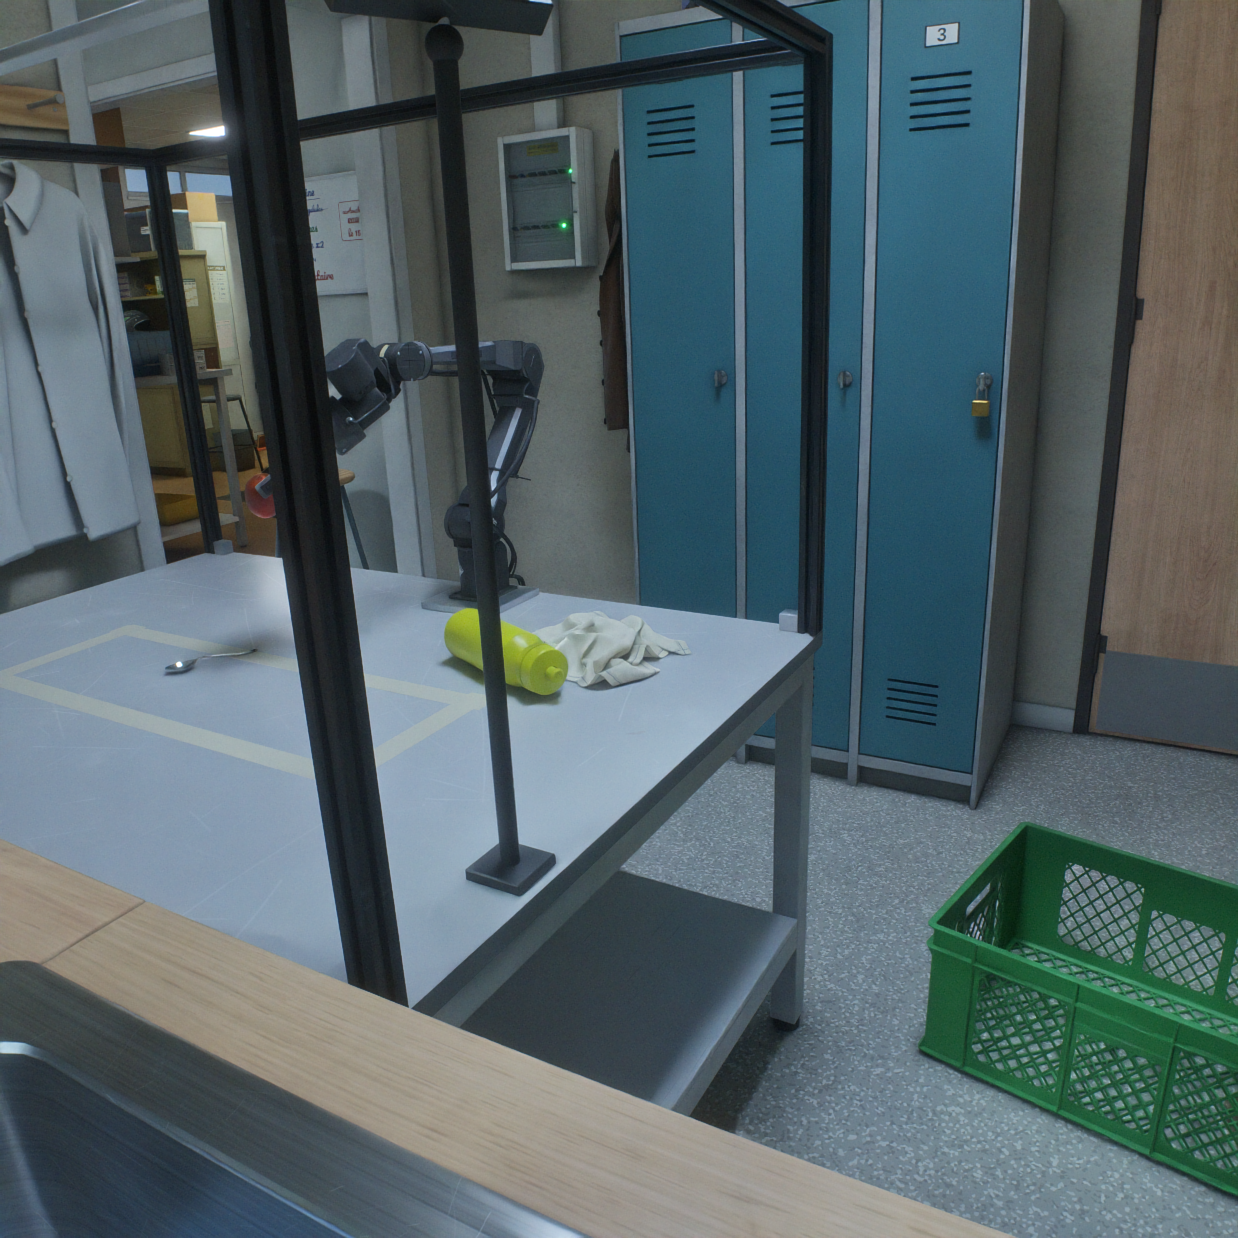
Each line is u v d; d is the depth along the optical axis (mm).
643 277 2387
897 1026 1692
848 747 2493
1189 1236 1273
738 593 2512
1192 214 2251
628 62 1362
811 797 2468
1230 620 2464
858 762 2487
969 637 2257
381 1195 350
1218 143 2184
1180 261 2292
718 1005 1426
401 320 3178
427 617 1642
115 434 2235
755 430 2364
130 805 1060
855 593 2359
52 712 1318
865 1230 330
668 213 2309
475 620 1384
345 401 1412
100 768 1149
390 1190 352
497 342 1616
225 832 999
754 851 2246
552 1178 357
